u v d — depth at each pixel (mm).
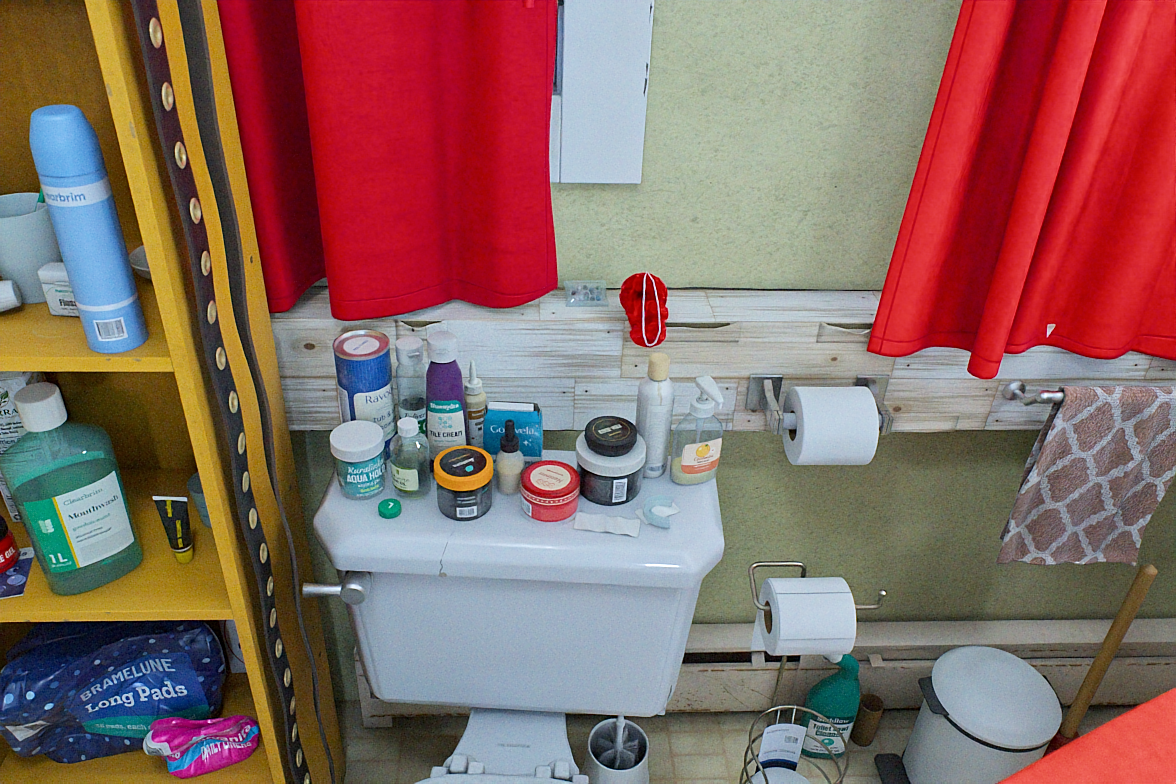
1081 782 557
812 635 1173
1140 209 1175
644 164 1247
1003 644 1729
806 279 1353
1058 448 1317
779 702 1774
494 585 1170
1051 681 1776
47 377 1204
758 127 1226
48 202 813
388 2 1023
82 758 1285
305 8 1003
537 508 1146
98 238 832
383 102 1073
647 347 1288
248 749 1293
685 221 1295
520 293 1233
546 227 1209
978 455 1548
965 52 1086
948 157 1139
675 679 1303
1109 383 1356
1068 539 1406
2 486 1153
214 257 963
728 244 1317
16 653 1203
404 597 1191
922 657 1745
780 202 1285
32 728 1196
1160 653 1769
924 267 1209
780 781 1452
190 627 1265
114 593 1091
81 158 795
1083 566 1702
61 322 938
